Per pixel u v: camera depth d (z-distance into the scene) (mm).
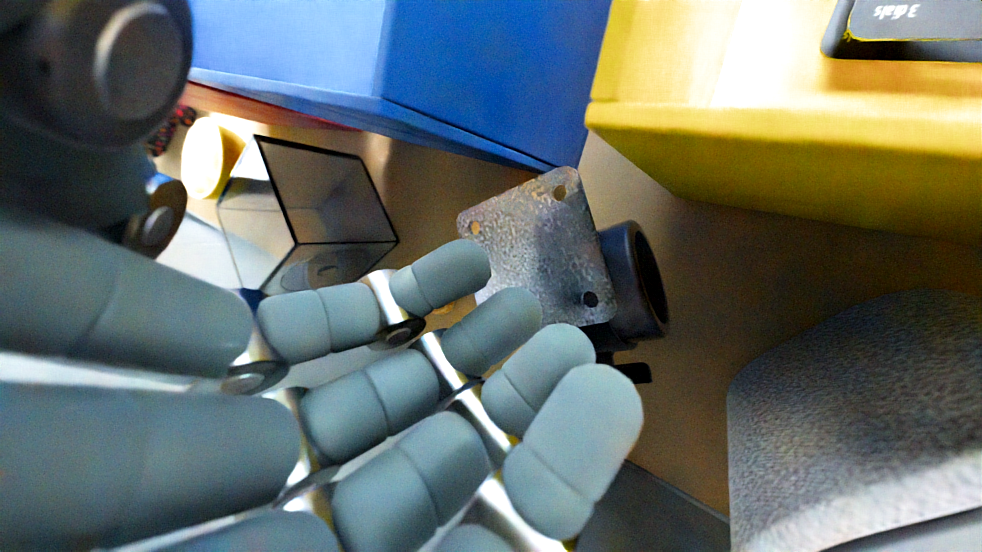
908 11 103
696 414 160
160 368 53
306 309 75
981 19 97
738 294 148
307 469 62
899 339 91
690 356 160
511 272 123
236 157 328
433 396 81
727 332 151
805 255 135
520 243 120
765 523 69
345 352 251
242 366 65
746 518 76
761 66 135
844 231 129
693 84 99
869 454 65
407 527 55
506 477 50
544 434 50
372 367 80
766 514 71
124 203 53
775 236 140
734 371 151
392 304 86
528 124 129
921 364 78
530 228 117
